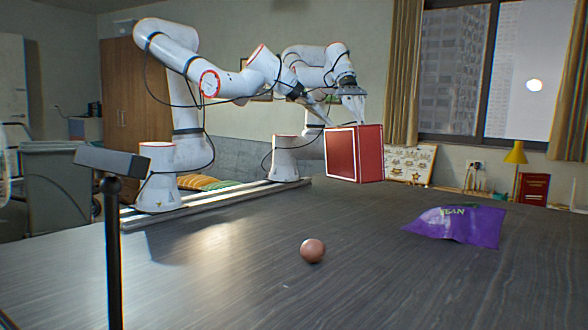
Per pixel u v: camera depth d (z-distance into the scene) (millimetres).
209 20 4089
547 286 878
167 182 1221
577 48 2171
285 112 3601
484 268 963
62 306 710
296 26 3426
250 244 1059
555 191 2387
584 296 837
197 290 791
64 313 688
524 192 2039
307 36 3367
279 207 1446
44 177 2876
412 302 779
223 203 1433
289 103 3562
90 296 750
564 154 2311
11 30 4676
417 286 850
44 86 5045
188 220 1245
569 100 2242
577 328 710
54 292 759
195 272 873
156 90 4042
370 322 701
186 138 1306
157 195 1206
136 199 1237
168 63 1125
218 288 803
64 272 846
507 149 2506
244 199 1525
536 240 1193
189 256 960
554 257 1058
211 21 4072
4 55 4522
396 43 2772
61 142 3346
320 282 850
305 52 1697
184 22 4336
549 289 863
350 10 3095
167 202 1217
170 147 1213
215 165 3886
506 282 889
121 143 4349
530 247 1128
